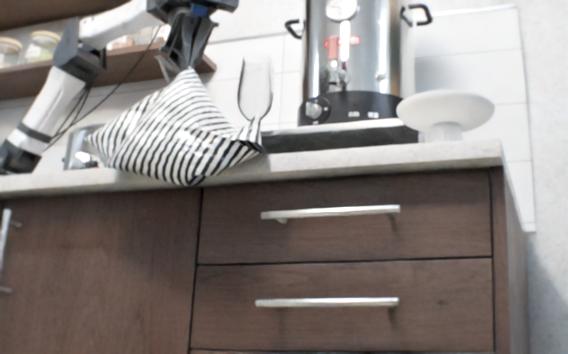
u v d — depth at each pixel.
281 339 1.061
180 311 1.130
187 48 1.319
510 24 1.707
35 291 1.235
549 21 1.684
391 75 1.487
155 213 1.205
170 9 1.444
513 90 1.650
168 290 1.149
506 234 1.002
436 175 1.065
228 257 1.133
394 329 1.011
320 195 1.116
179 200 1.197
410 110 1.151
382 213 1.032
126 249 1.201
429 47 1.759
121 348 1.143
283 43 1.905
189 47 1.321
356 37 1.499
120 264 1.195
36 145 1.547
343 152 1.083
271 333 1.069
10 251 1.283
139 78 2.000
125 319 1.158
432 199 1.055
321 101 1.475
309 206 1.117
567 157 1.565
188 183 1.085
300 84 1.569
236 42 1.957
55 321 1.201
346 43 1.499
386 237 1.059
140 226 1.206
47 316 1.210
